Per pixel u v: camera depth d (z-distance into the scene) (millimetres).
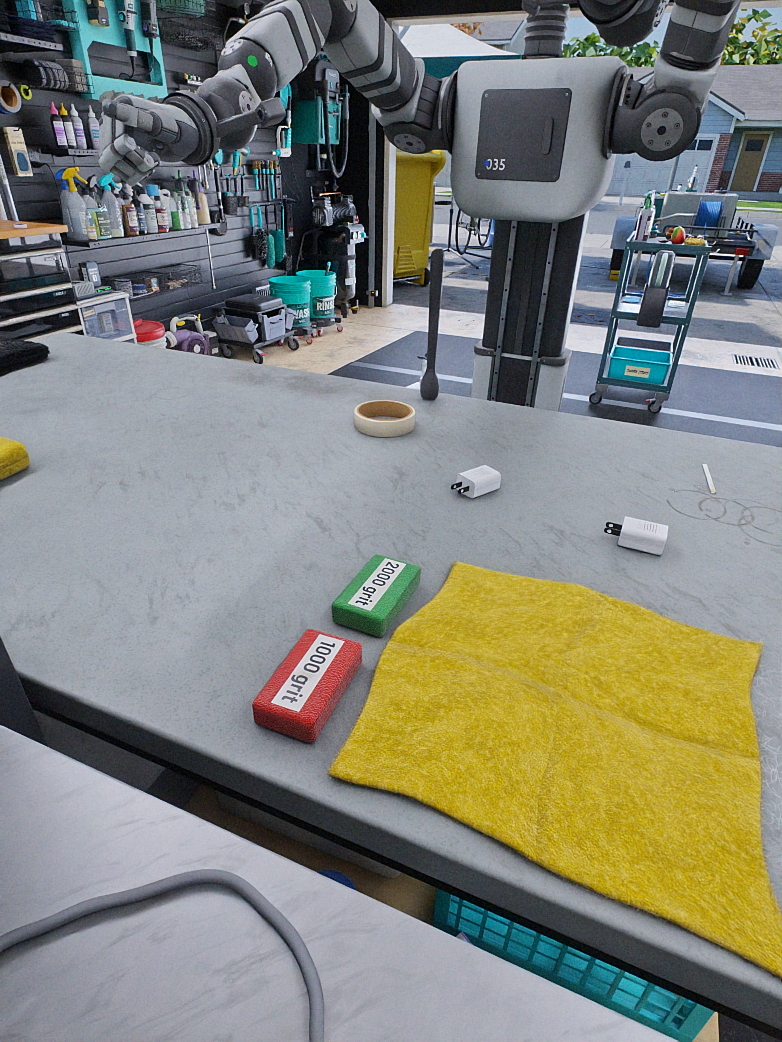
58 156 2889
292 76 729
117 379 1024
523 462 780
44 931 278
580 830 344
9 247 2337
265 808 489
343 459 775
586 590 538
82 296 2791
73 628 489
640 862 331
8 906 290
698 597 544
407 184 5891
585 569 577
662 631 495
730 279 6579
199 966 271
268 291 4606
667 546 616
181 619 502
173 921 286
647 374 3332
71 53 2858
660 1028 785
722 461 797
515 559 589
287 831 1000
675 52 825
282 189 4636
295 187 4788
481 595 532
